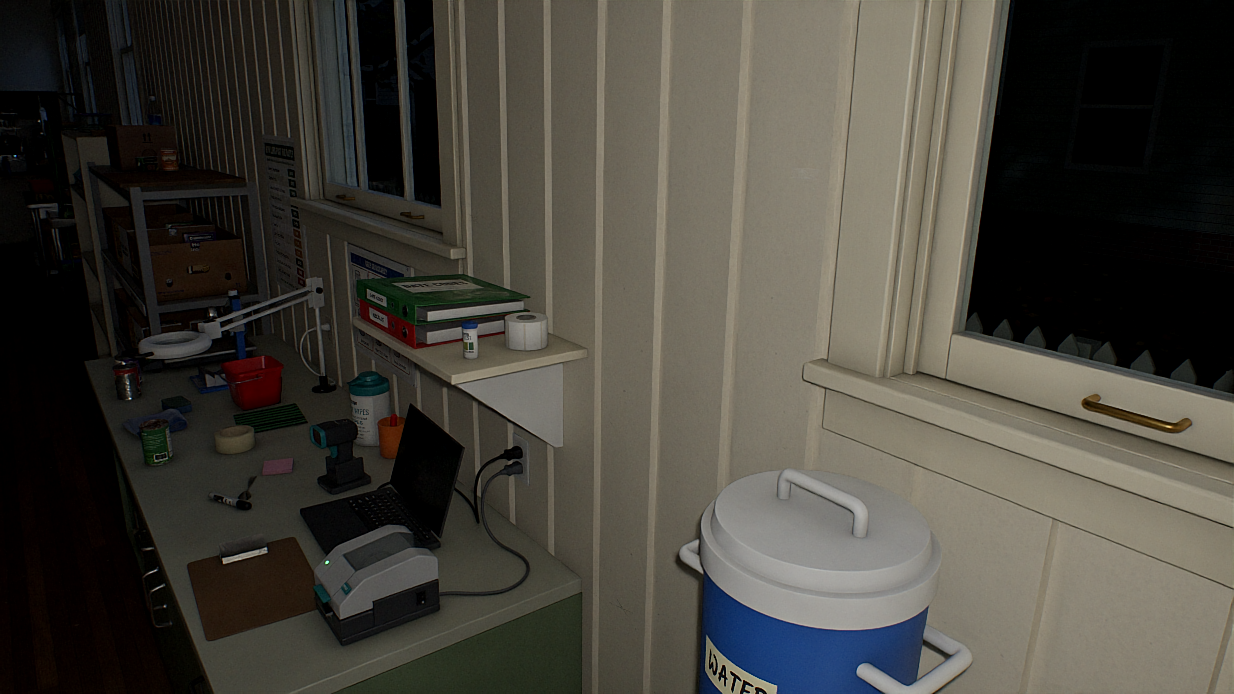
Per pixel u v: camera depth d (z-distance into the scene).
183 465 2.242
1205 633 0.805
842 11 1.028
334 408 2.680
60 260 6.622
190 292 3.406
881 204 1.008
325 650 1.494
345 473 2.110
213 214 4.280
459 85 1.873
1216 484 0.761
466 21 1.801
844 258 1.066
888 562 0.832
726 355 1.307
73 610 3.001
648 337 1.456
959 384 1.032
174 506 2.014
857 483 1.007
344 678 1.441
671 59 1.314
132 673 2.676
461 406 2.144
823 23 1.054
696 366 1.364
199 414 2.609
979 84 0.945
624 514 1.608
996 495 0.948
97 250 4.568
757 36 1.146
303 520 1.959
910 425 1.027
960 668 0.840
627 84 1.391
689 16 1.247
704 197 1.284
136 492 2.082
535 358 1.546
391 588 1.532
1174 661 0.833
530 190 1.697
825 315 1.146
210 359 3.094
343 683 1.442
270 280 3.536
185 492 2.087
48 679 2.638
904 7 0.940
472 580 1.724
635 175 1.413
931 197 1.002
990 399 0.980
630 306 1.484
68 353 6.051
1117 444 0.851
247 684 1.401
